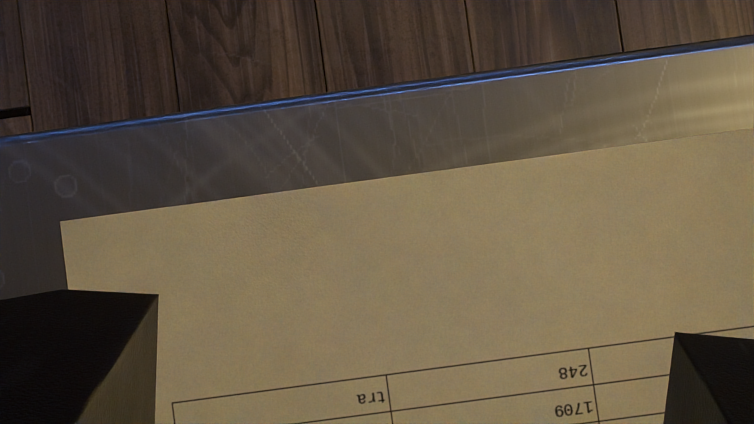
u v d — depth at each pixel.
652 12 1.166
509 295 0.298
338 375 0.298
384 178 0.300
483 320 0.298
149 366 0.136
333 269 0.300
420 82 0.303
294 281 0.300
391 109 0.302
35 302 0.134
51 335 0.124
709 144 0.299
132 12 1.177
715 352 0.132
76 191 0.302
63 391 0.111
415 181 0.300
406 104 0.302
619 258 0.298
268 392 0.298
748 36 0.302
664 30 1.165
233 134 0.302
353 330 0.299
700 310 0.297
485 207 0.300
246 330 0.299
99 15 1.177
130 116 1.172
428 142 0.301
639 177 0.299
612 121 0.300
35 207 0.302
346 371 0.298
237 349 0.299
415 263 0.299
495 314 0.298
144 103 1.172
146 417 0.137
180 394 0.299
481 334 0.298
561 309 0.298
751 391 0.122
